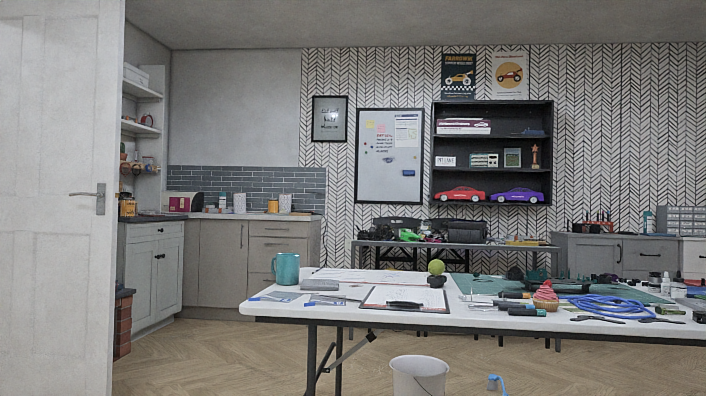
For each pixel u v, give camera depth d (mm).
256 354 2989
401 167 4080
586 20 3451
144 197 3801
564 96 3949
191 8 3411
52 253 2161
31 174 2172
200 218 3800
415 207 4070
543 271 1438
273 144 4232
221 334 3419
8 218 2180
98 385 2108
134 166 3396
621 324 1055
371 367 2802
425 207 4060
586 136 3920
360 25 3655
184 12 3486
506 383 2599
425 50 4093
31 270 2162
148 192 3798
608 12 3303
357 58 4162
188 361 2828
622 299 1256
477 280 1622
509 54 4008
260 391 2406
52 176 2170
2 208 2185
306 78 4211
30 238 2165
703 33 3646
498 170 3761
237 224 3759
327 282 1456
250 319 3789
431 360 2218
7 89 2208
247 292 3735
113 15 2144
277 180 4216
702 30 3586
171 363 2786
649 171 3856
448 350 3171
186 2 3309
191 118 4328
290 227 3708
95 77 2153
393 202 4073
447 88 4062
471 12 3360
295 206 4191
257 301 1204
